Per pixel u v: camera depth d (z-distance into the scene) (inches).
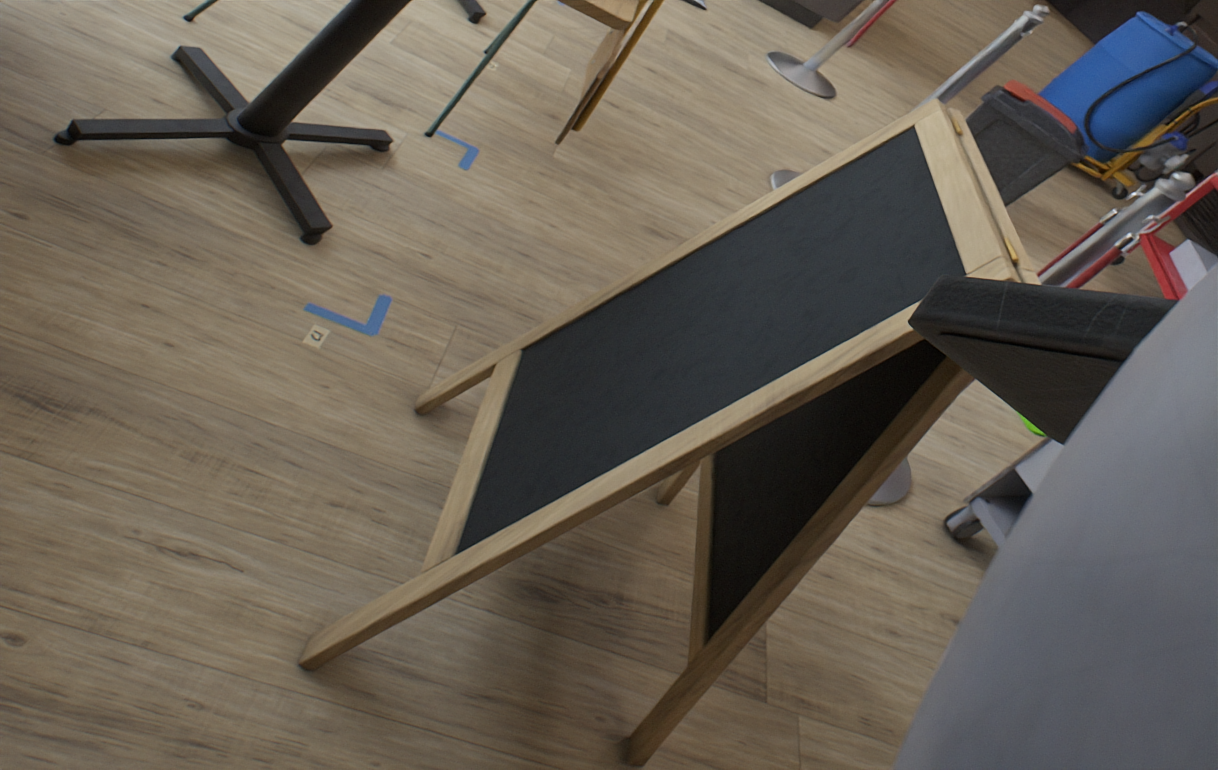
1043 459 86.56
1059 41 365.86
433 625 57.03
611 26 68.95
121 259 66.39
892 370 54.48
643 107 129.18
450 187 92.55
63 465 53.45
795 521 54.93
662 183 114.99
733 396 50.71
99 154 72.99
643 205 108.58
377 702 52.00
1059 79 221.54
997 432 108.78
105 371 59.19
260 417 62.16
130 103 79.14
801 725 64.61
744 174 128.70
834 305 52.57
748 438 66.32
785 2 199.56
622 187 109.37
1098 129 214.59
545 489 52.81
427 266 81.89
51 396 56.21
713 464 68.66
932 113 63.96
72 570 49.51
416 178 90.93
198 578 52.36
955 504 93.65
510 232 91.75
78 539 50.83
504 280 85.64
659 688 61.37
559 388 60.87
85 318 61.37
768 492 59.62
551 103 116.69
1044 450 86.83
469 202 92.20
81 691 45.61
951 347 2.87
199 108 83.02
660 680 61.86
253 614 52.33
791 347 51.53
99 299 63.00
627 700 59.58
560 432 56.67
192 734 46.52
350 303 74.02
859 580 78.46
